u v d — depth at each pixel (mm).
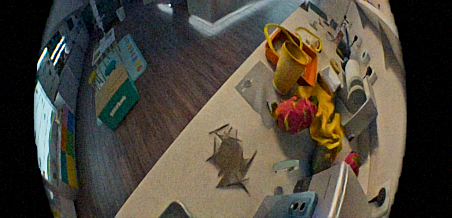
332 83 344
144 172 1042
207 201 227
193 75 1573
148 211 205
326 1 845
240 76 366
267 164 259
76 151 949
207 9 1802
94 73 1320
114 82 1070
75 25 1741
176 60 1707
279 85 318
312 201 82
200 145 278
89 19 3260
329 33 629
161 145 1177
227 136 276
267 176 247
